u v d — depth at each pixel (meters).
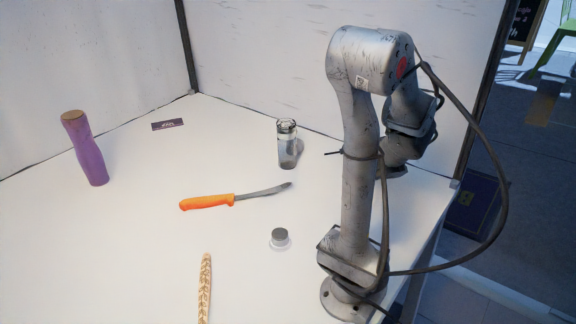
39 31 0.970
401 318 1.299
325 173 1.005
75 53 1.054
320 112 1.136
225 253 0.788
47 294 0.718
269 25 1.086
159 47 1.256
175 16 1.271
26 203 0.931
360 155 0.471
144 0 1.160
